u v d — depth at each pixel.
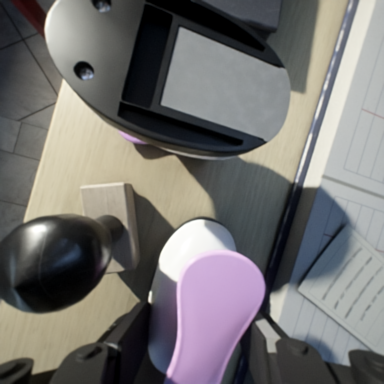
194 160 0.117
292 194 0.123
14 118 0.761
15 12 0.748
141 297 0.116
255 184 0.123
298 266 0.109
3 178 0.764
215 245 0.093
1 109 0.754
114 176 0.111
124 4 0.054
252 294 0.065
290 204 0.123
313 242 0.110
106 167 0.110
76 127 0.107
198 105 0.059
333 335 0.114
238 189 0.121
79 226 0.051
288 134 0.125
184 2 0.059
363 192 0.114
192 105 0.059
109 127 0.109
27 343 0.108
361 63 0.110
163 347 0.080
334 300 0.112
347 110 0.110
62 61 0.051
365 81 0.111
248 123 0.063
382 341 0.118
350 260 0.113
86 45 0.052
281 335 0.064
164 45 0.061
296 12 0.122
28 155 0.773
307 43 0.124
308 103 0.126
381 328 0.118
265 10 0.100
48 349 0.109
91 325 0.112
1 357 0.106
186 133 0.063
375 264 0.115
